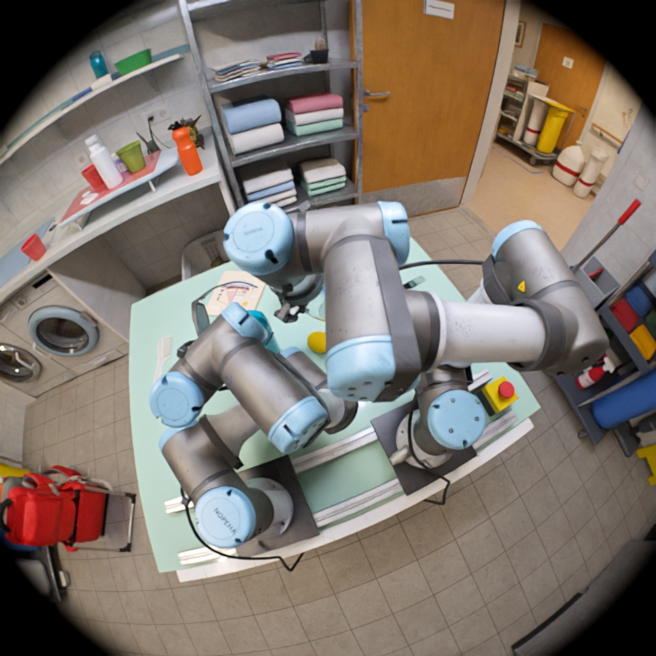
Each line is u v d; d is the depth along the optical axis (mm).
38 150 747
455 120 1418
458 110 1354
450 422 359
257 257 209
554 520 930
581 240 1195
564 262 220
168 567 433
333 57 1067
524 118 2505
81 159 945
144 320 796
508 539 930
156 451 579
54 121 630
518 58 2242
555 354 182
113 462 1202
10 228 924
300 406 245
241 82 777
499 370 641
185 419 267
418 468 509
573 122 2152
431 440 385
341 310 175
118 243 1468
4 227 889
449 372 407
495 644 647
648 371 651
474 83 1192
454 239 1937
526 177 2554
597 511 893
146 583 868
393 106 1252
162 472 552
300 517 473
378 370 149
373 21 802
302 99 1045
